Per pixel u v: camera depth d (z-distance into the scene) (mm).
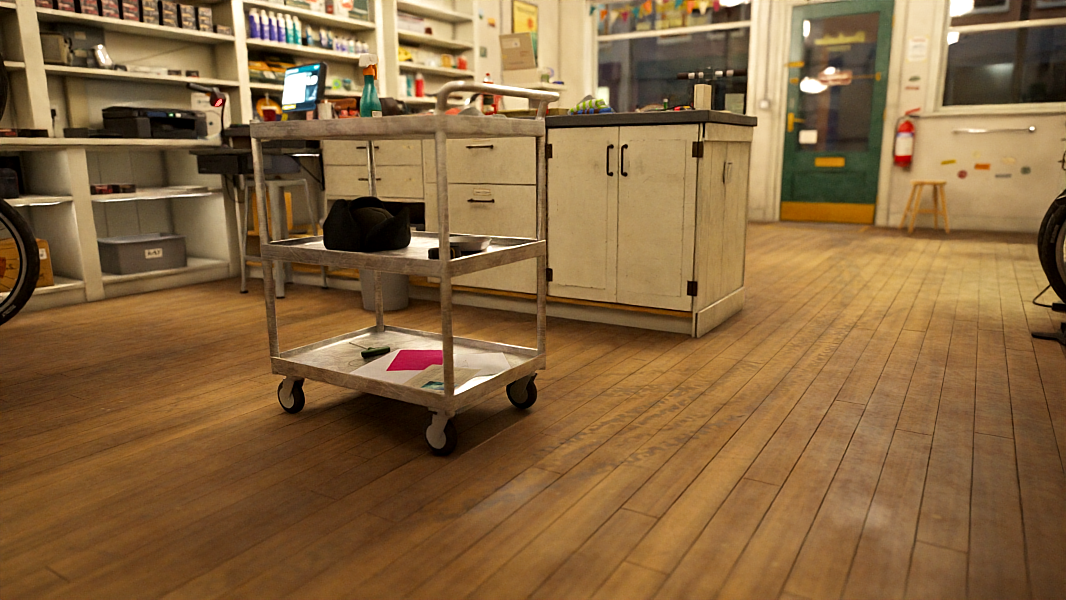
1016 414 1975
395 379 1839
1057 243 2887
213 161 3823
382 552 1319
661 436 1844
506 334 2894
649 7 7623
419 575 1246
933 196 6433
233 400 2144
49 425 1957
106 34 4071
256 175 1879
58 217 3677
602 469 1656
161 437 1867
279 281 3633
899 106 6581
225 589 1211
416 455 1741
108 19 3821
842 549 1316
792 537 1358
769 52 7097
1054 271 2902
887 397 2120
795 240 5829
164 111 3961
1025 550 1314
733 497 1517
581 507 1479
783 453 1735
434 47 6456
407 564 1280
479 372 1892
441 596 1187
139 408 2083
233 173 3752
